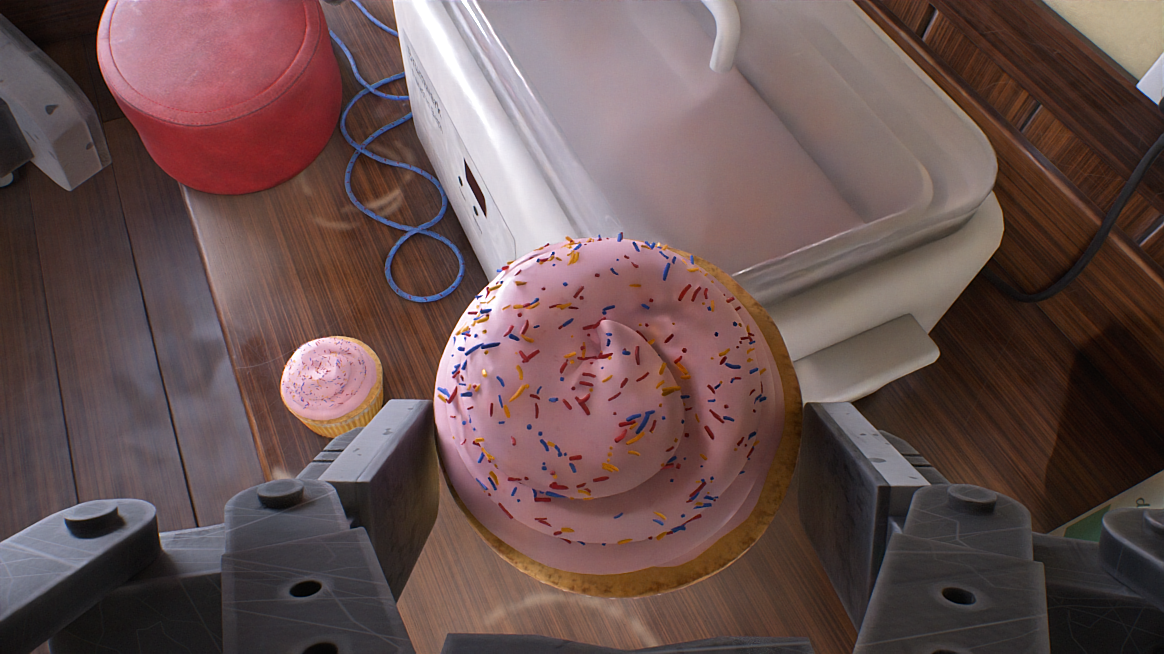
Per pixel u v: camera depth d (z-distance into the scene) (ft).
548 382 0.346
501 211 1.448
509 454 0.340
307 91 1.877
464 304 1.823
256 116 1.787
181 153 1.830
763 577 1.525
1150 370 1.702
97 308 4.994
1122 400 1.794
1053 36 1.644
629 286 0.370
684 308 0.372
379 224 1.934
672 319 0.370
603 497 0.352
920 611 0.188
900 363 1.307
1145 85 1.517
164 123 1.753
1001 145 1.850
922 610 0.189
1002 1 1.724
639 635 1.453
